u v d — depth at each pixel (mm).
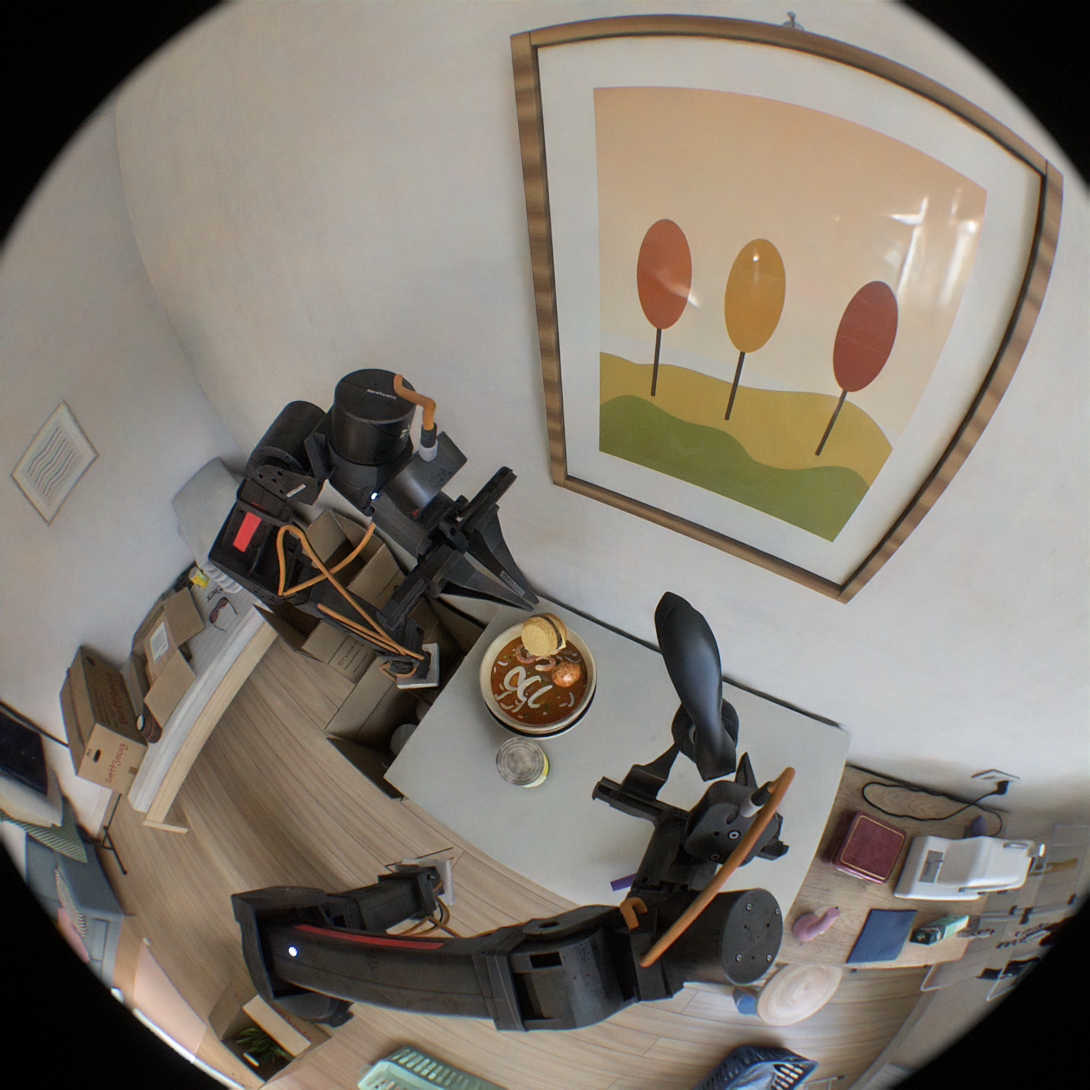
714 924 123
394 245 341
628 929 150
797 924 463
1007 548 207
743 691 659
